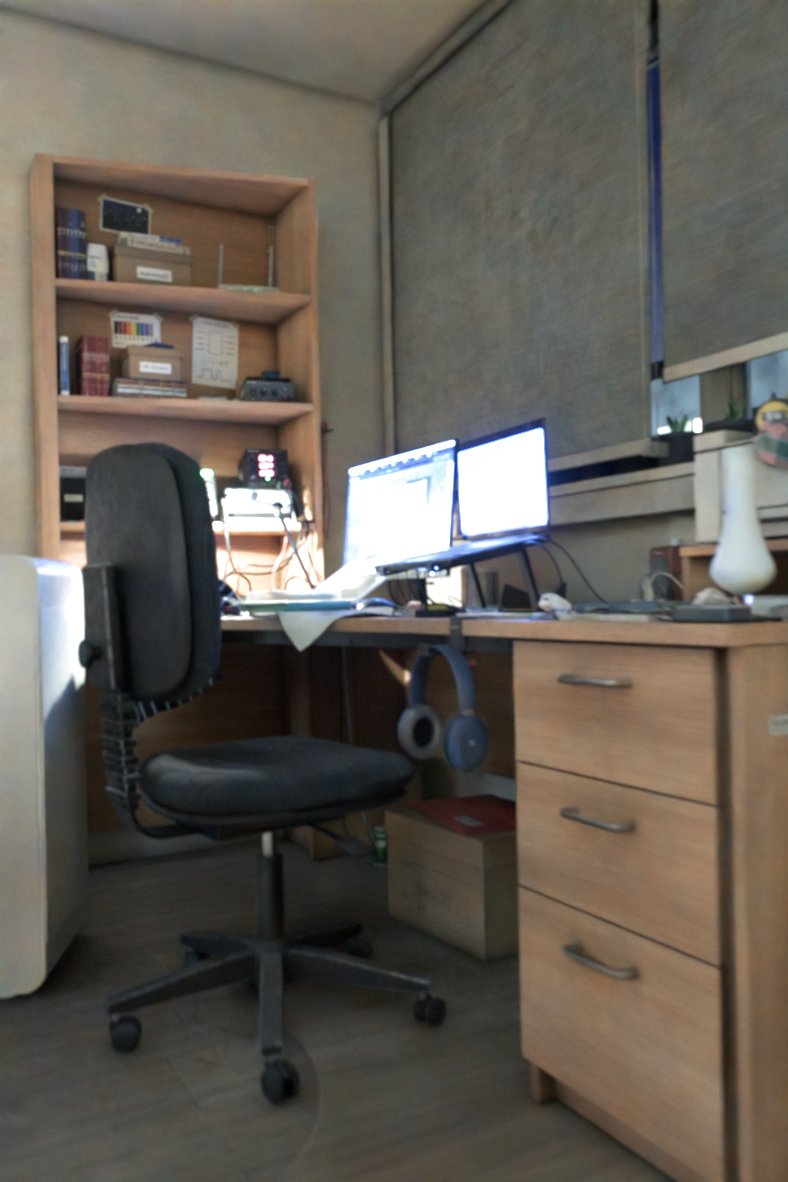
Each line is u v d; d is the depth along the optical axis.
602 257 2.405
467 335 2.934
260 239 3.159
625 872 1.280
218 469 3.081
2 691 1.910
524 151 2.680
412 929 2.279
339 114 3.325
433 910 2.220
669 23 2.203
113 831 2.928
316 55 3.077
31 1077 1.601
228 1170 1.328
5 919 1.909
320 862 2.876
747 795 1.110
